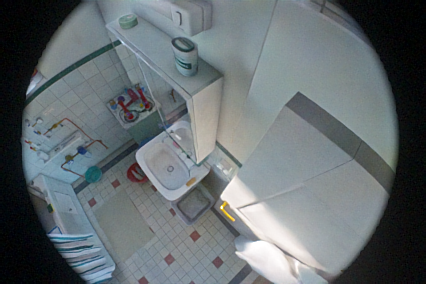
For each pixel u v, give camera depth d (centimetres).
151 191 212.6
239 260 179.6
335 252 37.8
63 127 151.4
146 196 209.5
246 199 66.5
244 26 34.8
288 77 34.9
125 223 193.3
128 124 160.3
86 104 155.1
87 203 201.5
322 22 22.9
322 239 39.0
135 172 216.0
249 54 39.0
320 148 21.4
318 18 23.0
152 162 160.0
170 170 158.5
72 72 124.7
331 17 16.2
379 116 24.3
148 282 165.6
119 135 221.3
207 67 51.7
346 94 27.3
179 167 159.7
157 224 195.1
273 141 28.4
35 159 145.0
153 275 169.4
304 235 46.5
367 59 20.9
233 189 71.5
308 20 24.4
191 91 47.1
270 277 67.6
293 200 38.2
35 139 133.3
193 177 137.4
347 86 26.3
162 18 56.3
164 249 182.8
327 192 25.9
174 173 157.3
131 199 207.0
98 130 188.8
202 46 50.4
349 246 30.8
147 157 154.4
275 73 36.9
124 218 195.9
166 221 197.1
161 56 53.8
